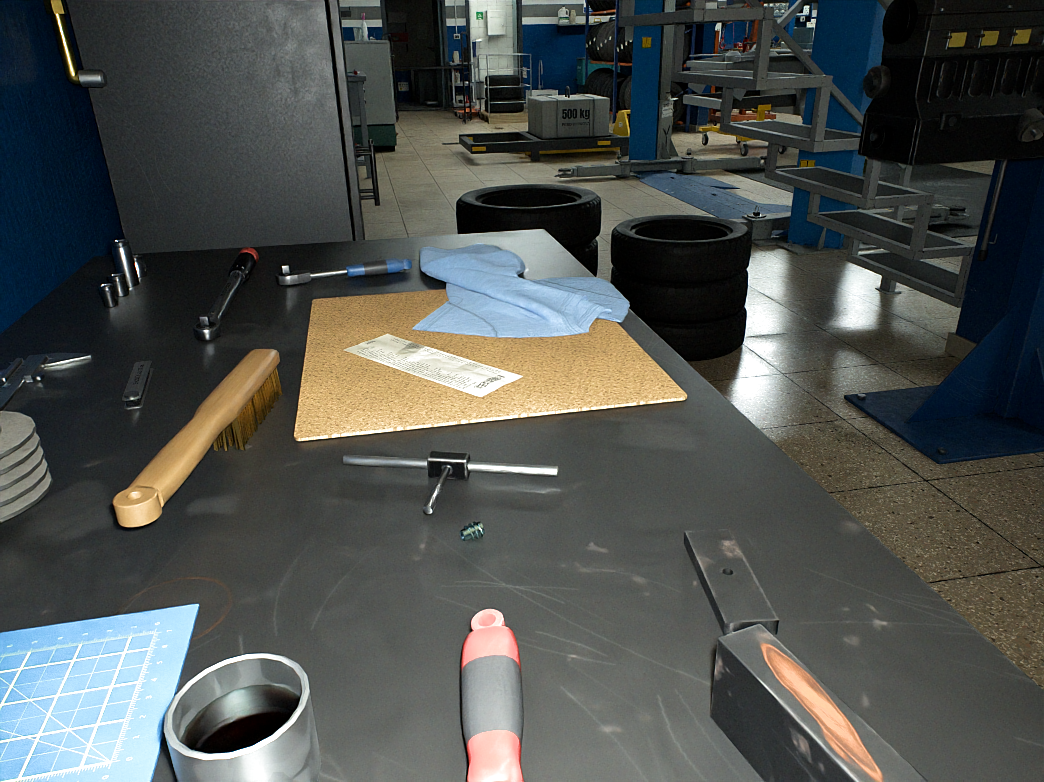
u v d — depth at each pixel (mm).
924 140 2004
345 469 625
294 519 561
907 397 2683
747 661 356
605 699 402
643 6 6764
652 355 836
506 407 715
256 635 452
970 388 2501
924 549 1920
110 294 1023
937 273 3368
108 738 384
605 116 8382
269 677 376
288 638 449
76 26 1315
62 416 727
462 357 832
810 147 2688
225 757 320
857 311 3564
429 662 428
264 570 507
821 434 2478
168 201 1447
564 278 1093
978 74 1998
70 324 968
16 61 1130
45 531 555
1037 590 1777
